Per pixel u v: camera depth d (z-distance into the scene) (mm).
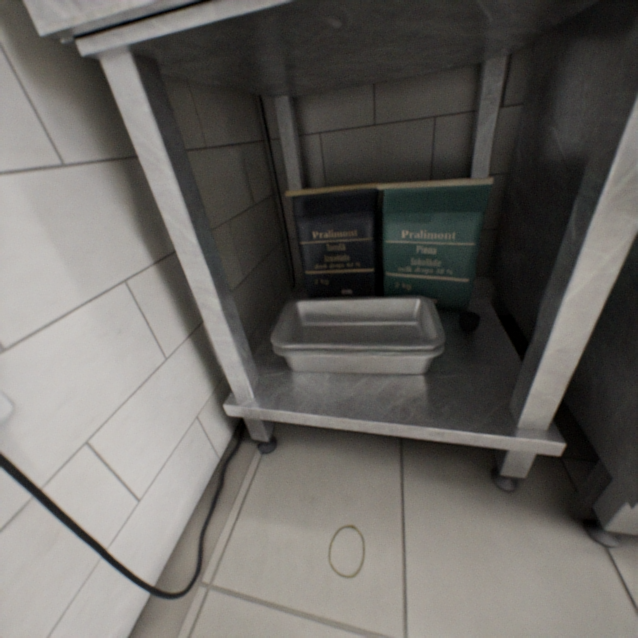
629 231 267
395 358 517
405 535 474
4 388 277
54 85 316
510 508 489
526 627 375
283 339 577
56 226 319
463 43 426
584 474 520
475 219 570
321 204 697
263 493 557
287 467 596
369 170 805
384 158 782
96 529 365
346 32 308
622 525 400
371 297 635
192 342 537
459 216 579
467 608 396
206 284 412
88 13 235
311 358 548
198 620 417
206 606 429
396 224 641
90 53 269
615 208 260
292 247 983
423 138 738
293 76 490
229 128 651
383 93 707
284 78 496
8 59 279
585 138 440
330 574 443
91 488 358
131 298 411
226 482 586
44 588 311
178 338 502
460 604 400
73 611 339
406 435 461
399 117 726
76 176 338
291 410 502
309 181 856
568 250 306
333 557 461
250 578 451
